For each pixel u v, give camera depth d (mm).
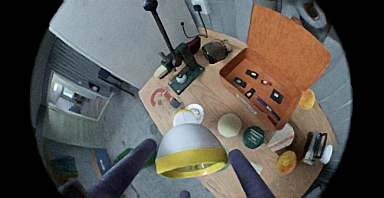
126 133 1667
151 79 578
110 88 2052
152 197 1081
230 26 376
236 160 78
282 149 244
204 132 106
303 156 160
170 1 339
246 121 337
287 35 160
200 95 434
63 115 1077
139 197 1134
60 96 2714
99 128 2189
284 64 236
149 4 143
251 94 345
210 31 491
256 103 338
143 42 436
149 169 1278
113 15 232
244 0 194
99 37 256
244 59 408
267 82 332
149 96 538
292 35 144
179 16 441
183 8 411
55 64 537
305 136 209
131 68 491
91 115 2759
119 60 409
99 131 2151
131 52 429
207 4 322
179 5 383
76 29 134
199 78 463
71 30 113
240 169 65
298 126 239
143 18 339
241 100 341
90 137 1692
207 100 417
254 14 206
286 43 182
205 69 468
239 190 250
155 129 1461
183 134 99
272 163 243
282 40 189
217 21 405
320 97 163
